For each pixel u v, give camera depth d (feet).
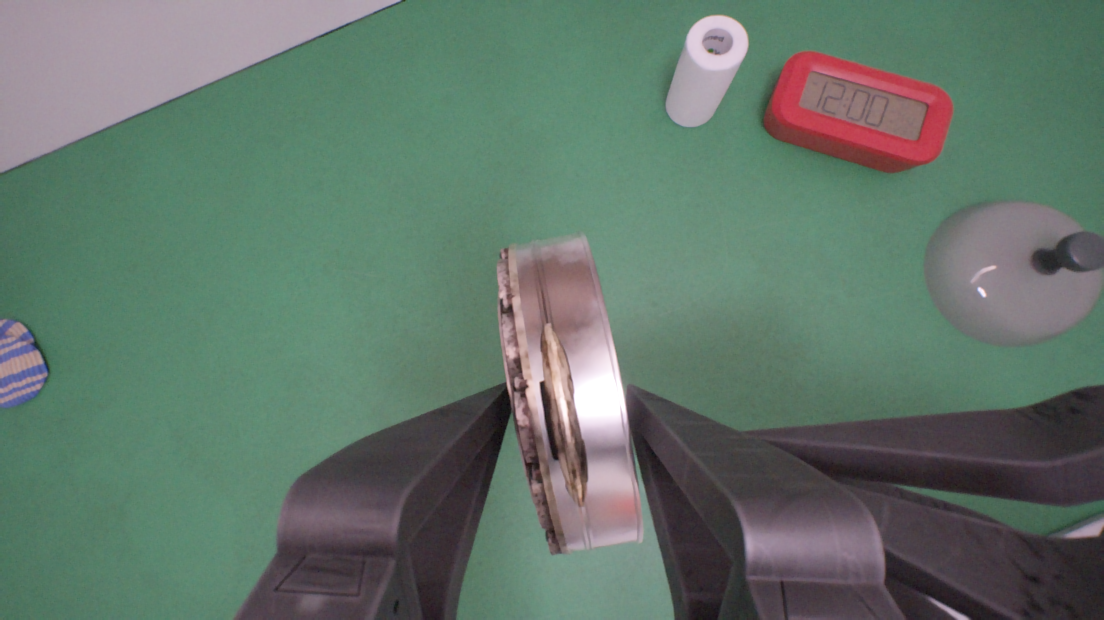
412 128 1.367
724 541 0.236
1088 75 1.262
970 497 1.130
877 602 0.203
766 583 0.211
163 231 1.369
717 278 1.246
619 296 1.255
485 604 1.164
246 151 1.390
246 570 1.213
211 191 1.378
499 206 1.314
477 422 0.353
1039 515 1.114
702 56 1.076
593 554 1.165
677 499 0.360
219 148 1.397
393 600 0.224
